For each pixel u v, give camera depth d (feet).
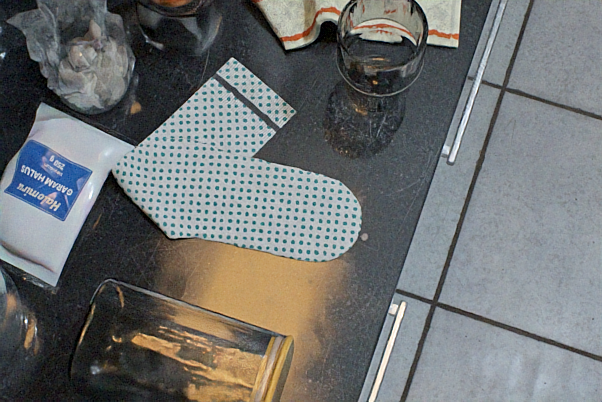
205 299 3.461
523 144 6.395
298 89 3.673
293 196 3.550
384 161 3.587
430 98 3.651
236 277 3.480
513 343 6.043
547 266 6.169
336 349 3.403
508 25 6.630
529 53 6.572
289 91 3.671
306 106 3.653
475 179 6.344
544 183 6.319
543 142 6.395
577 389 5.958
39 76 3.710
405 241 3.503
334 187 3.556
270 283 3.472
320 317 3.435
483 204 6.289
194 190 3.556
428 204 6.297
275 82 3.682
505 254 6.196
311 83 3.678
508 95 6.491
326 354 3.399
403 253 3.491
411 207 3.537
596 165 6.344
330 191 3.552
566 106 6.468
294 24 3.710
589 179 6.320
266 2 3.699
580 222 6.243
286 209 3.537
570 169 6.341
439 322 6.089
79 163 3.524
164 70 3.706
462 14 3.743
